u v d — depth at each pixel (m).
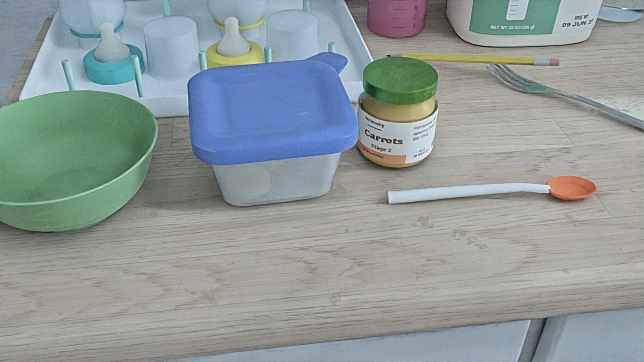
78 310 0.359
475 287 0.378
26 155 0.445
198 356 0.374
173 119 0.520
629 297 0.393
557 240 0.407
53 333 0.350
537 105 0.540
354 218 0.423
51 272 0.383
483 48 0.626
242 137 0.386
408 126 0.436
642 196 0.442
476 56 0.572
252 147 0.380
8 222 0.378
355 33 0.611
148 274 0.382
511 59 0.559
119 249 0.399
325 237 0.408
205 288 0.373
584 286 0.384
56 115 0.453
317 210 0.429
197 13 0.677
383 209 0.430
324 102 0.425
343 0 0.665
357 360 0.419
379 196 0.441
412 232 0.412
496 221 0.421
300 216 0.424
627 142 0.496
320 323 0.368
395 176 0.460
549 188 0.436
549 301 0.385
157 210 0.429
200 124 0.398
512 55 0.614
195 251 0.397
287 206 0.433
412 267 0.387
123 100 0.447
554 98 0.549
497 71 0.571
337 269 0.385
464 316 0.382
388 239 0.407
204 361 0.397
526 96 0.551
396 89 0.424
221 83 0.445
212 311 0.361
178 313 0.360
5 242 0.403
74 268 0.385
